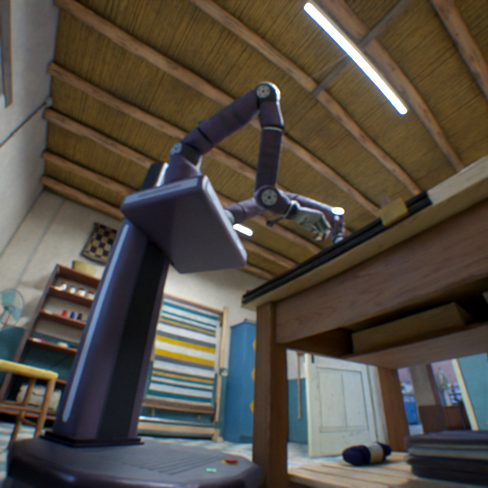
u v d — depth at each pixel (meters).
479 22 1.638
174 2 1.741
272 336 0.866
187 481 0.387
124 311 0.770
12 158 2.201
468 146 2.528
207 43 1.993
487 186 0.444
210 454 0.672
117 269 0.809
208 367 3.621
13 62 1.570
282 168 3.058
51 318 2.765
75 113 2.538
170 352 3.411
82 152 2.974
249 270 5.068
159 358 3.286
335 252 0.688
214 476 0.432
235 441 3.144
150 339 0.868
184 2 1.740
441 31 1.729
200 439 3.199
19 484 0.354
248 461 0.604
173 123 2.636
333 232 1.162
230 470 0.491
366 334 1.014
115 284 0.778
